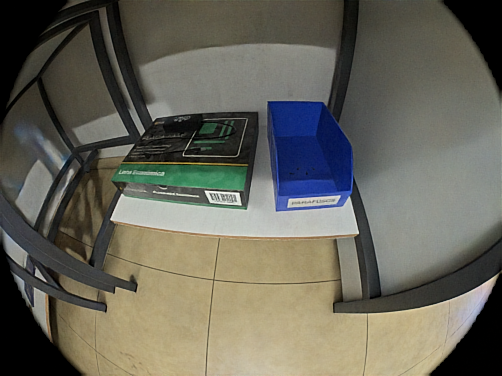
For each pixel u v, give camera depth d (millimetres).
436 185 145
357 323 328
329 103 505
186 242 524
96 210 602
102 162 756
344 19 261
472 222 75
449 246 106
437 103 123
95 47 266
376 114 287
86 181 729
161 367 245
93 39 240
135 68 405
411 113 184
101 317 310
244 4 285
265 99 516
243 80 468
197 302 403
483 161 60
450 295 64
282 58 407
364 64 289
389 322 299
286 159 450
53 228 340
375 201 307
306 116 457
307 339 323
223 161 358
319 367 257
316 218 345
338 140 356
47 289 131
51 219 475
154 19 288
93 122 552
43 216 416
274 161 338
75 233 516
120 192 410
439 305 255
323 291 409
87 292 358
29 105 230
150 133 455
